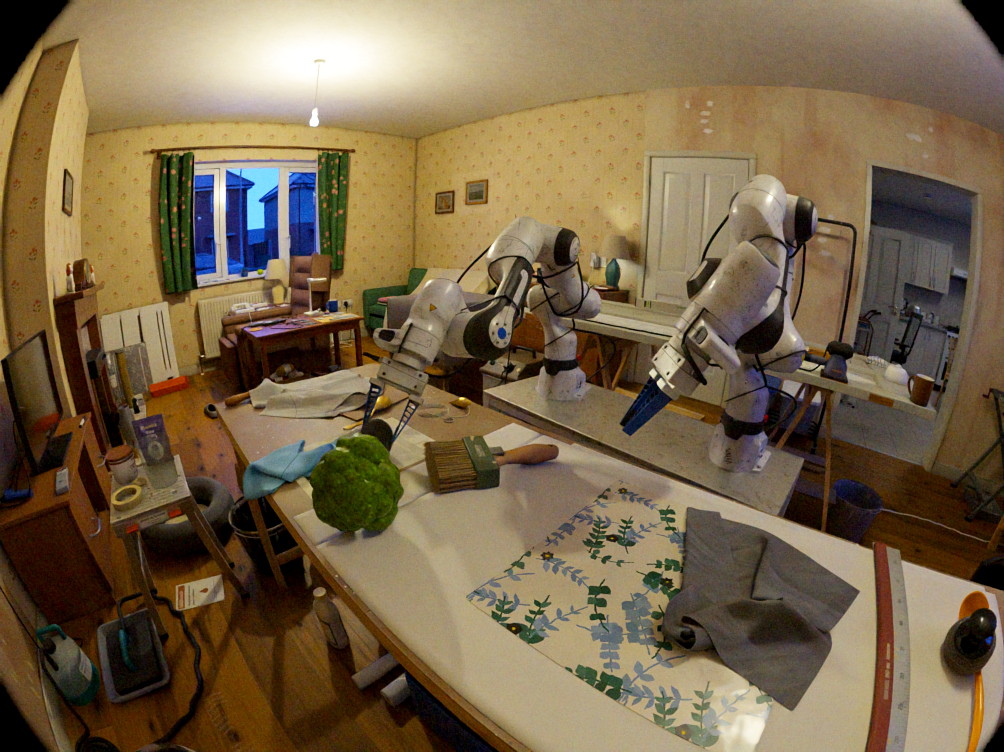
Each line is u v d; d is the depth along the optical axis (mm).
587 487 705
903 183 3019
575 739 286
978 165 1197
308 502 615
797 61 1617
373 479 521
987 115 865
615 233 3328
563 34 1949
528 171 3726
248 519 1355
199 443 2157
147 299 2855
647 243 3170
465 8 1652
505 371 2458
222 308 3416
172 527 1217
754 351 601
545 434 901
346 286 4585
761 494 877
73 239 1594
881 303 3585
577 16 1708
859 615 370
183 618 977
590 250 3533
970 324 1576
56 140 893
